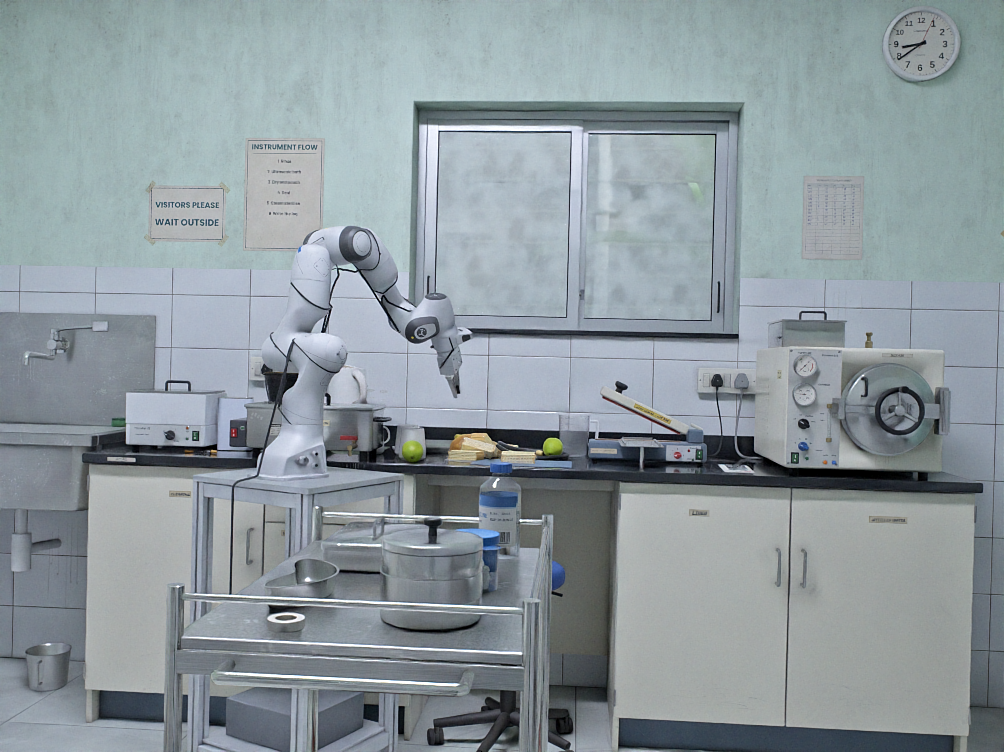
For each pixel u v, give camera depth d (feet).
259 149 11.640
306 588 4.452
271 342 8.506
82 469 10.477
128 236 11.788
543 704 5.966
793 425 9.329
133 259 11.785
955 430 11.034
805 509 9.261
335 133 11.580
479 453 9.950
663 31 11.270
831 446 9.302
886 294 11.085
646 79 11.288
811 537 9.258
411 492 9.559
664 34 11.269
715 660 9.336
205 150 11.706
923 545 9.177
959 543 9.151
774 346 10.419
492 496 5.602
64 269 11.849
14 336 11.860
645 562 9.383
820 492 9.249
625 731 9.636
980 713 10.821
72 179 11.839
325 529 9.629
